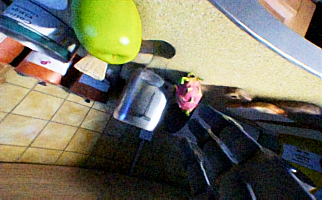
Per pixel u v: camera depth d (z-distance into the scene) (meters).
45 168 0.523
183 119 0.518
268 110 0.294
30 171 0.493
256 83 0.261
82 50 0.444
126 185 0.562
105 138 0.637
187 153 0.083
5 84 0.546
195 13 0.165
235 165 0.063
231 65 0.231
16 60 0.473
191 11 0.164
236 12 0.157
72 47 0.334
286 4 0.264
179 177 0.769
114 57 0.174
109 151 0.640
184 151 0.085
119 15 0.149
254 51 0.190
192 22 0.177
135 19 0.165
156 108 0.352
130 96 0.328
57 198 0.410
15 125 0.542
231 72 0.250
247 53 0.197
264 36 0.172
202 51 0.221
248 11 0.164
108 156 0.637
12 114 0.542
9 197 0.391
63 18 0.303
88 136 0.613
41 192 0.419
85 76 0.487
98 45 0.155
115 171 0.642
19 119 0.546
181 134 0.561
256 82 0.257
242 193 0.050
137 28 0.169
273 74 0.224
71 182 0.482
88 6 0.142
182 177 0.779
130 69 0.439
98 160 0.620
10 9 0.283
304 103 0.275
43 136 0.562
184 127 0.514
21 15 0.280
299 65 0.195
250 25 0.164
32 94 0.564
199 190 0.066
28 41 0.343
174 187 0.724
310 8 0.285
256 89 0.281
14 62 0.471
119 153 0.655
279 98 0.289
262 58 0.198
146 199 0.526
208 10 0.157
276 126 0.380
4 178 0.448
